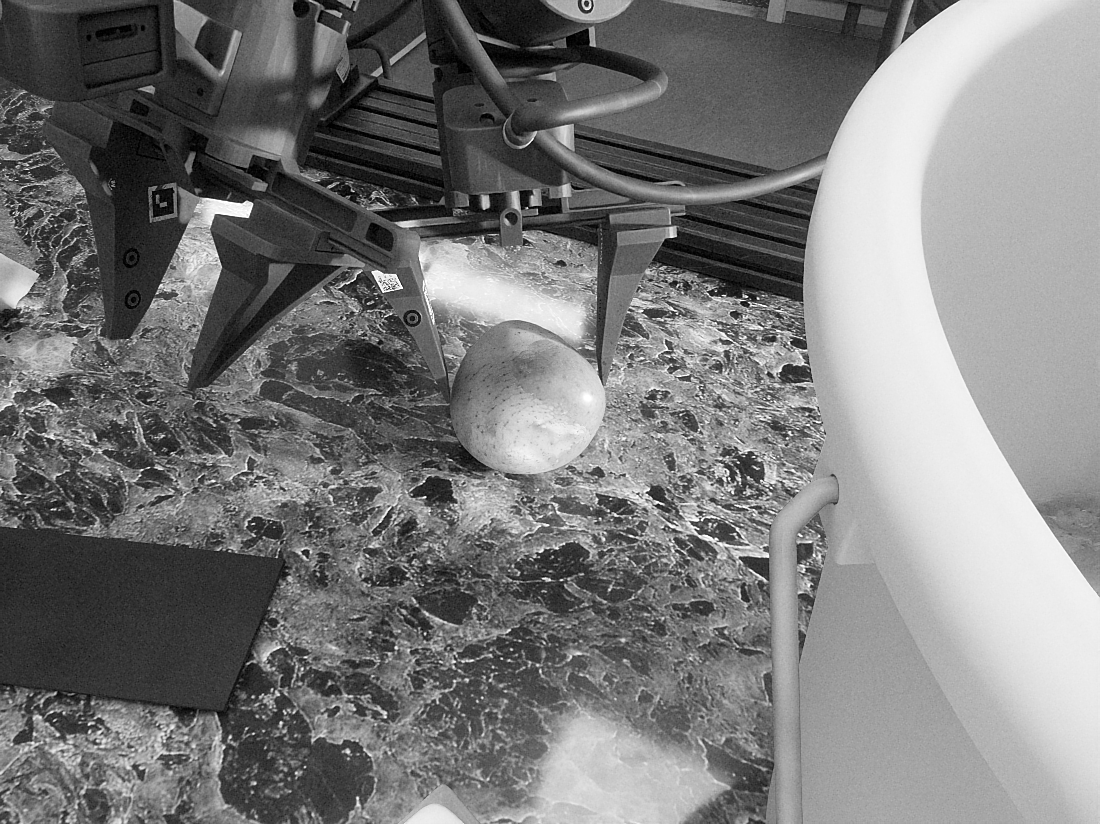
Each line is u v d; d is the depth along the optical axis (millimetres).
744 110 2346
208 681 364
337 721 359
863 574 160
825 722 197
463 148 309
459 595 398
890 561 98
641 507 431
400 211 408
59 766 348
